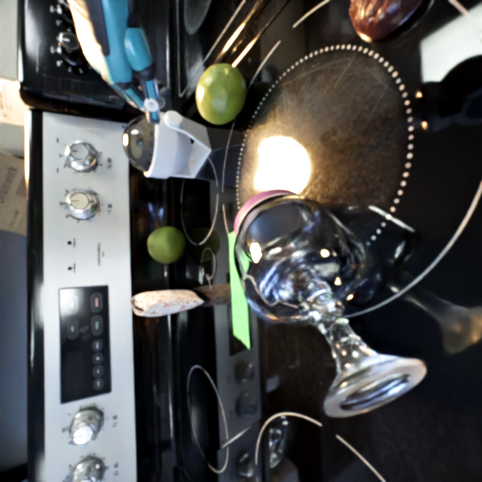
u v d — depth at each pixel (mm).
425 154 157
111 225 496
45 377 440
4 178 715
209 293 414
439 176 151
